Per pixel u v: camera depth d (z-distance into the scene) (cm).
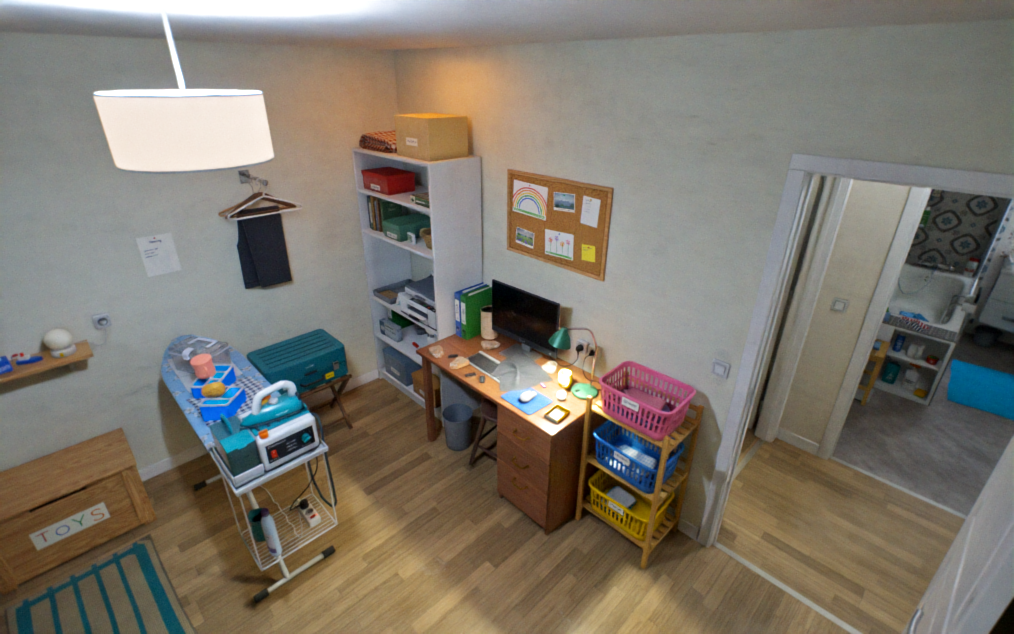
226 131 110.6
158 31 206.8
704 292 229.4
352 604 240.8
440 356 307.5
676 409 225.7
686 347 244.8
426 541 273.7
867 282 288.2
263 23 169.9
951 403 394.6
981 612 109.3
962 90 150.0
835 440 331.3
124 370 286.8
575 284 285.1
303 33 210.1
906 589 250.3
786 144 187.8
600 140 245.4
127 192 262.4
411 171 369.2
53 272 251.1
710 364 238.1
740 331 222.5
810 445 338.8
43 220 242.5
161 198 273.8
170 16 151.5
